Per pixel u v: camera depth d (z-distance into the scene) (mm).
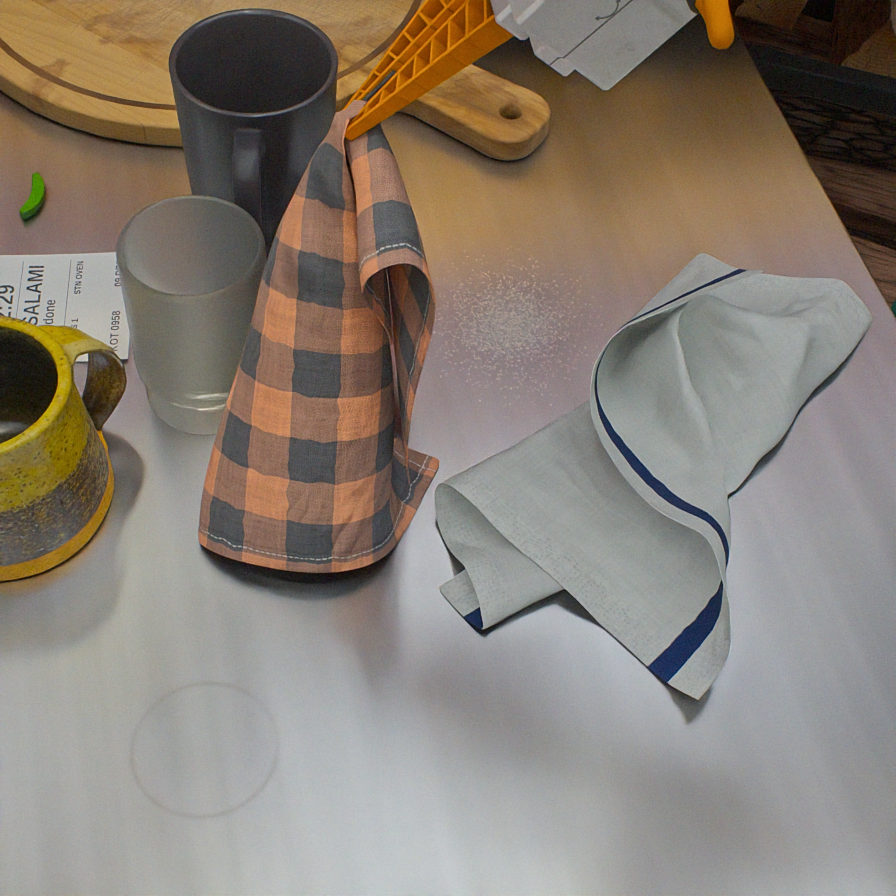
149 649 684
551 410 782
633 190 887
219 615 697
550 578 706
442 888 623
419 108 906
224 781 647
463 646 693
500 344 808
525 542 715
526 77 945
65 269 823
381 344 650
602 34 490
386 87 566
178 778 647
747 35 1822
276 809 640
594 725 672
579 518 730
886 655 702
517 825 642
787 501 754
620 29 490
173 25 930
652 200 883
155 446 754
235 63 800
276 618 697
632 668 691
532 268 844
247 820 637
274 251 645
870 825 650
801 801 655
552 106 929
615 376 789
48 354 678
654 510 735
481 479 727
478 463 740
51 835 628
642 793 654
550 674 687
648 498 709
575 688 683
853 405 795
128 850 626
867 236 1748
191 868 623
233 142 746
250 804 641
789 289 826
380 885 622
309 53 785
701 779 659
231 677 677
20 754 649
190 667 679
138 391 775
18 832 628
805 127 1764
